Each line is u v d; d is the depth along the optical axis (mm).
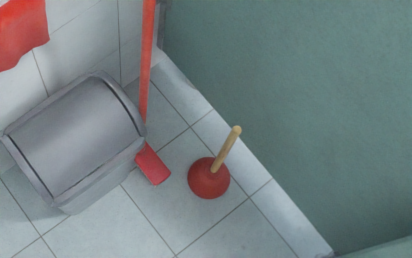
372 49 847
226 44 1320
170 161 1790
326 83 1032
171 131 1822
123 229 1732
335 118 1078
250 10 1121
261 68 1237
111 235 1729
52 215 1768
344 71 954
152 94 1871
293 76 1130
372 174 1072
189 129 1819
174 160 1789
